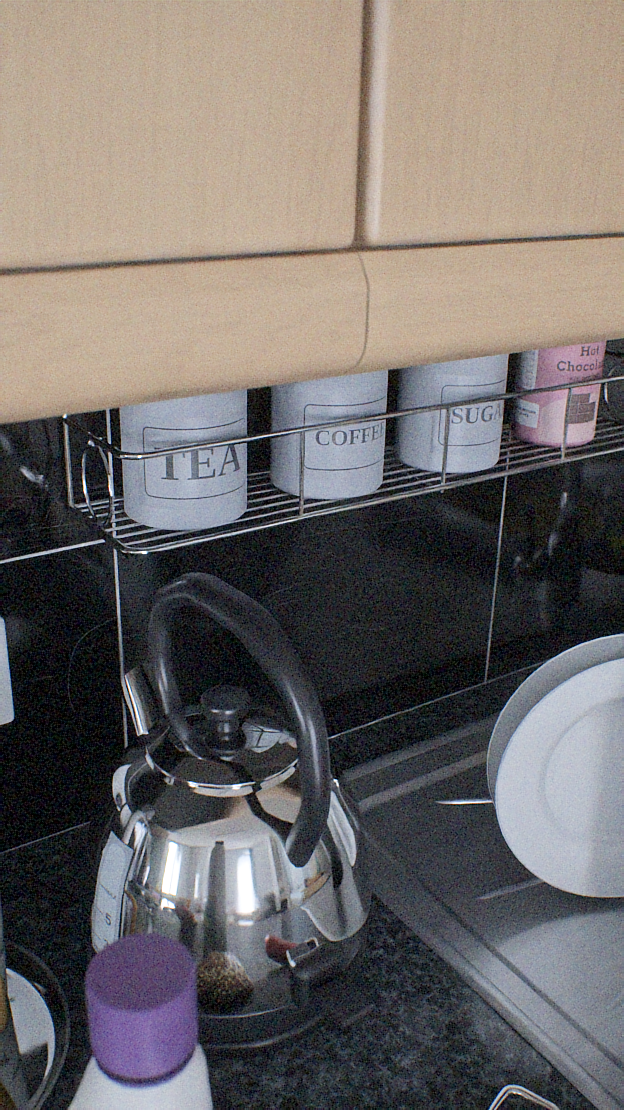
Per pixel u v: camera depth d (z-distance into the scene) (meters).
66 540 0.760
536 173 0.478
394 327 0.457
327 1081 0.637
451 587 1.007
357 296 0.441
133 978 0.357
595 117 0.486
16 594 0.753
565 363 0.871
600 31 0.470
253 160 0.397
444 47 0.427
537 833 0.768
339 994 0.619
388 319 0.454
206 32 0.370
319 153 0.412
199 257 0.419
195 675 0.870
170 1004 0.348
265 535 0.860
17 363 0.369
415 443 0.829
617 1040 0.674
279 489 0.792
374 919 0.768
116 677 0.826
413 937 0.751
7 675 0.761
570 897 0.798
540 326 0.508
